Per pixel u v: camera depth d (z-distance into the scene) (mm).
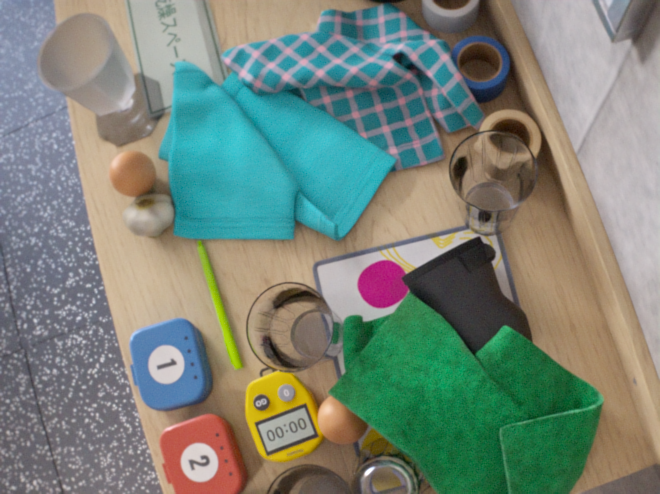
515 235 759
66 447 1584
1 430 1589
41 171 1672
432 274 702
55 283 1634
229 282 756
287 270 757
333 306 748
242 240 761
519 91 775
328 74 751
